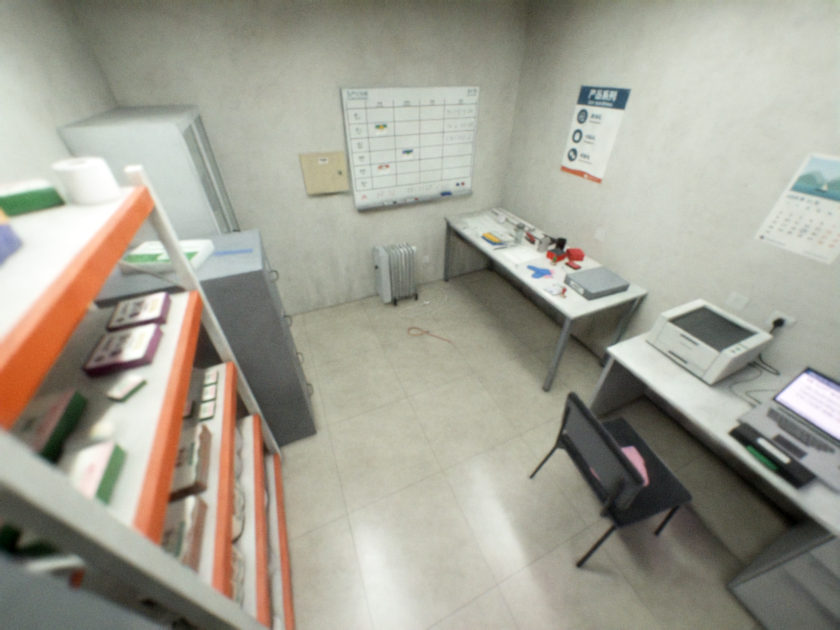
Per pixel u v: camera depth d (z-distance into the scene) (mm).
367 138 2647
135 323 1054
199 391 1373
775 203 1590
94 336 1055
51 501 441
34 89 1251
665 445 2167
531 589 1568
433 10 2377
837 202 1410
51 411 760
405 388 2536
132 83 1956
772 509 1857
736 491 1935
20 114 1144
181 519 923
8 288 562
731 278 1823
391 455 2102
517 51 2780
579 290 2228
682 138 1880
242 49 2073
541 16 2551
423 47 2478
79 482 632
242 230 2653
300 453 2109
